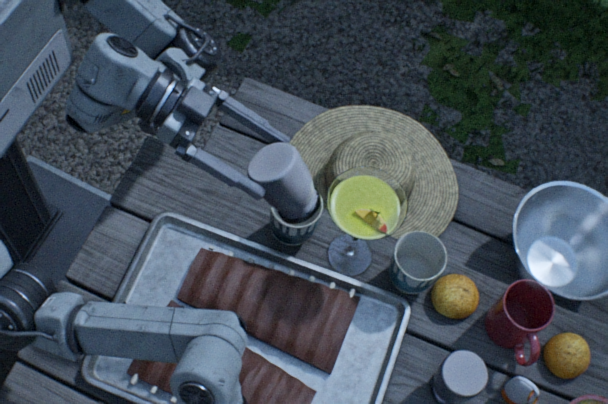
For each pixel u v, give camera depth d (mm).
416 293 1208
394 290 1208
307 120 1717
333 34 2381
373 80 2314
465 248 1602
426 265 1207
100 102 912
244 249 1212
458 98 2302
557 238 1622
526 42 2424
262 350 1147
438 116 2270
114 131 2176
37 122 2174
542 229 1616
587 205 1573
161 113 904
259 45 2342
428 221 1605
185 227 1222
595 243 1583
